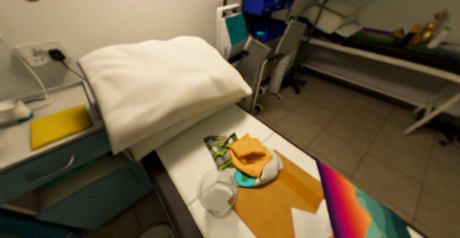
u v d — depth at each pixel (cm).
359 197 49.4
